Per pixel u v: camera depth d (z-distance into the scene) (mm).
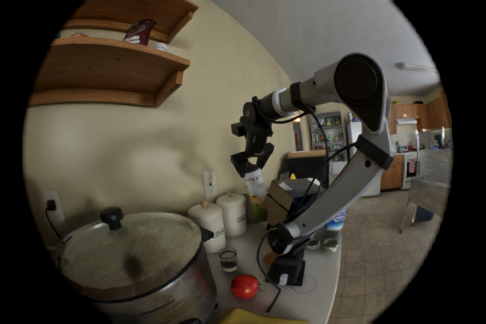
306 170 1007
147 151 350
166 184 394
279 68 1596
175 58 221
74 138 157
